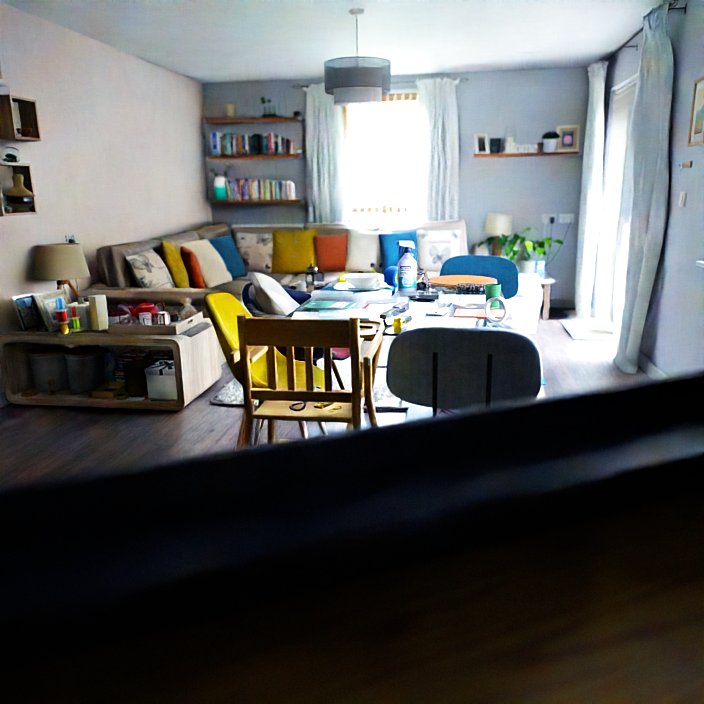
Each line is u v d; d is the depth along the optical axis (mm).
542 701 672
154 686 701
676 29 4083
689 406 1071
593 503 1035
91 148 4917
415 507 765
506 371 2030
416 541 913
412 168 6710
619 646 750
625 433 981
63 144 4569
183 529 723
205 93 7003
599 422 999
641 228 4289
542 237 6830
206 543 694
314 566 856
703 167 3571
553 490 815
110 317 4074
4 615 584
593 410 988
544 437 962
